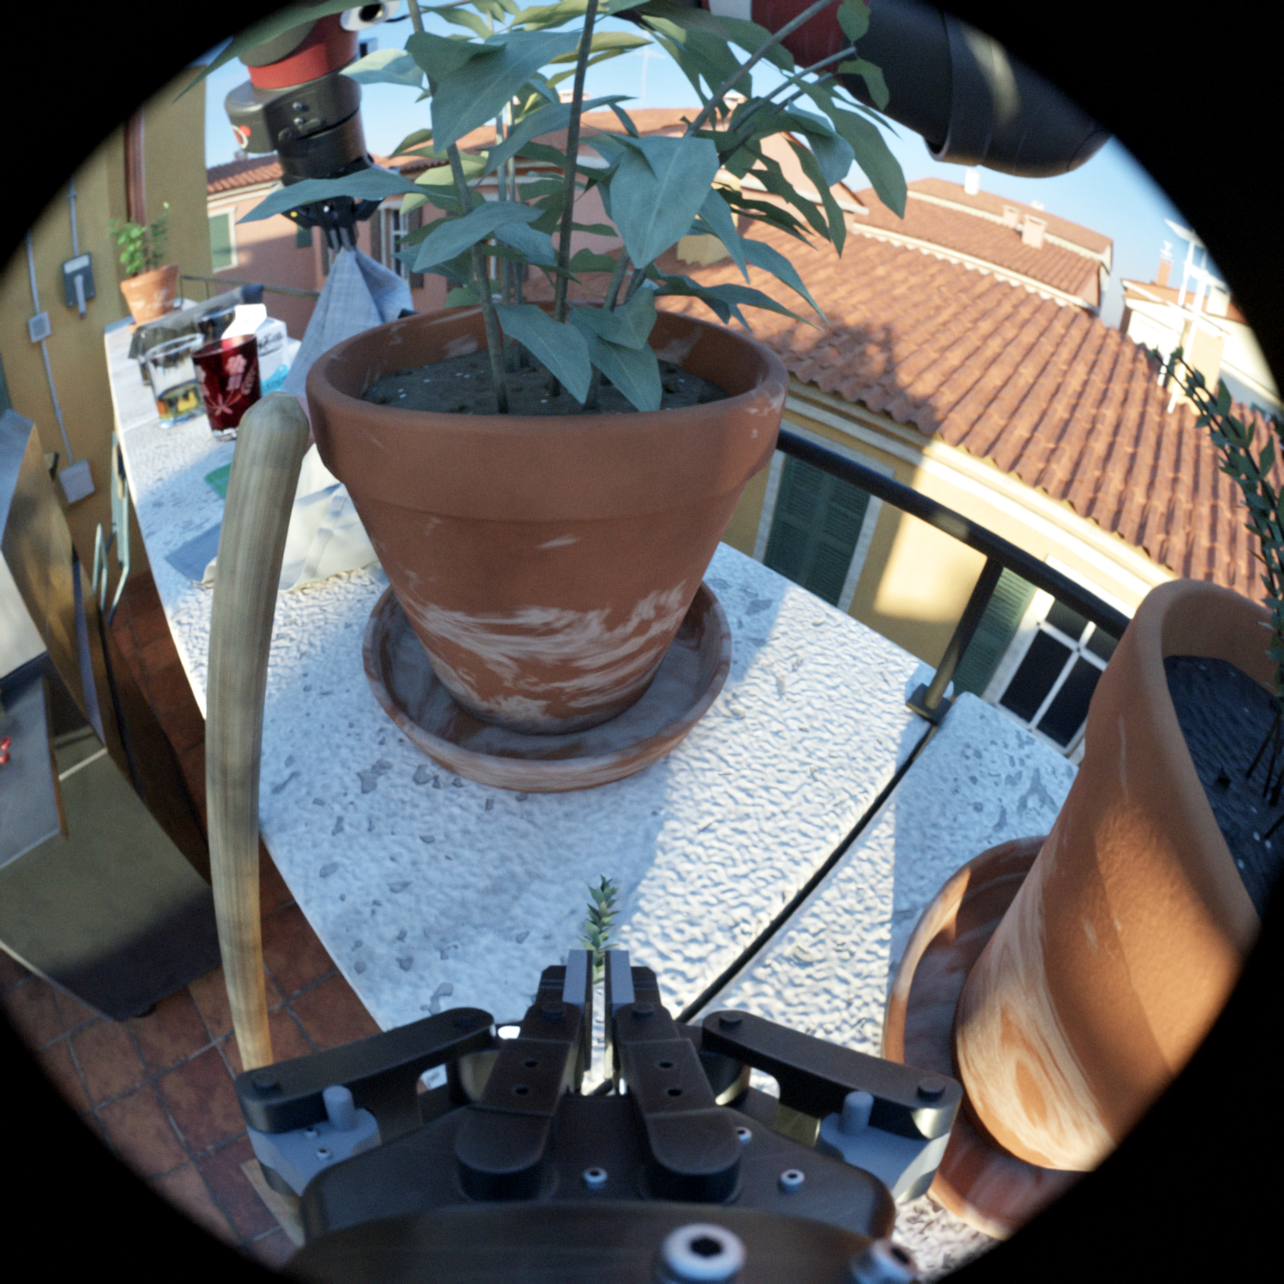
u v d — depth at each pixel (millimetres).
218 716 187
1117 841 86
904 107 170
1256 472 63
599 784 261
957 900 206
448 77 84
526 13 165
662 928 217
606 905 223
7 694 492
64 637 636
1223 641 129
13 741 446
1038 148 145
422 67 94
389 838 238
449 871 229
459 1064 106
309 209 430
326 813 243
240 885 223
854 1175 60
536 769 238
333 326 507
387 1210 52
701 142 121
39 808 397
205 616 334
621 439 156
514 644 221
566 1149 72
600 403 213
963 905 213
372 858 230
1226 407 61
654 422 157
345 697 294
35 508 654
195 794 1388
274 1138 68
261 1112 69
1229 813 84
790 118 137
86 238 1234
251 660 183
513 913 218
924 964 196
